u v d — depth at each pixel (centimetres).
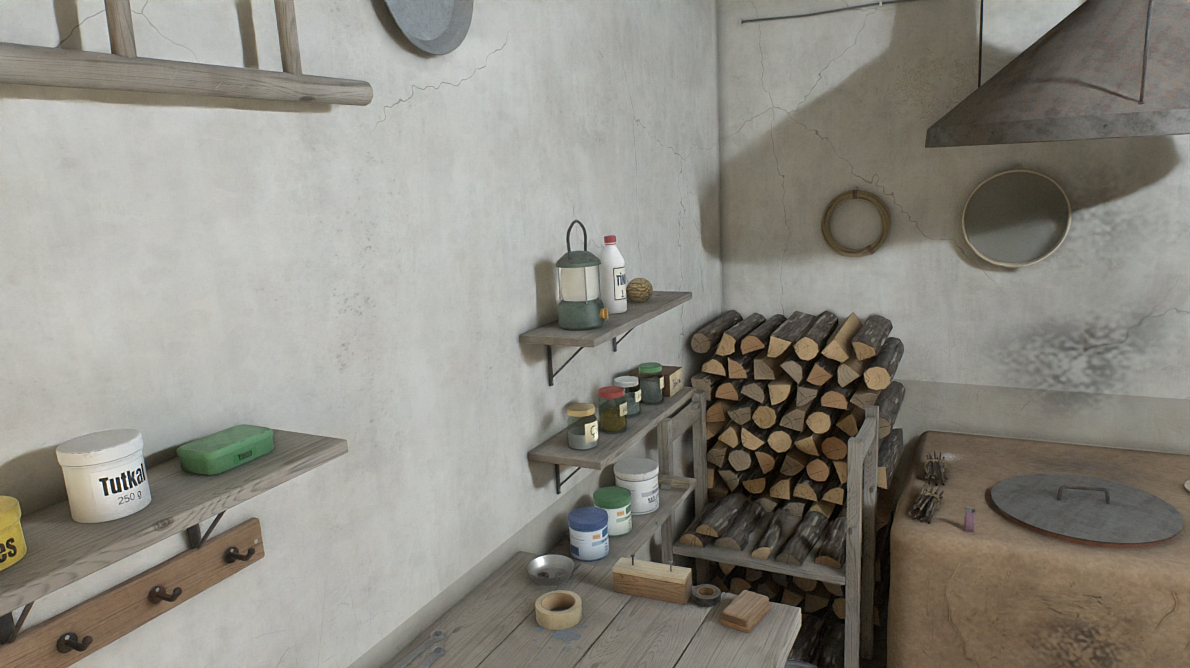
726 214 333.6
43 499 100.3
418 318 163.5
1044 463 276.6
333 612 146.3
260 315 128.5
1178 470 265.0
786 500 320.9
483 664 156.9
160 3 110.8
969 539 226.9
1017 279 289.5
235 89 111.7
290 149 132.2
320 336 140.1
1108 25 194.3
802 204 318.5
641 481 233.3
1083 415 289.3
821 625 290.8
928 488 261.6
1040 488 250.3
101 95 104.2
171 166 113.5
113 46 97.7
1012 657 225.9
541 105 202.3
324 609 144.2
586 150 225.2
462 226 175.3
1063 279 282.8
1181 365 272.4
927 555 230.3
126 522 94.0
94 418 105.5
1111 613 211.3
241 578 127.7
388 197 153.8
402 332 159.4
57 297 100.6
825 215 313.1
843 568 253.3
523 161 196.1
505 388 194.0
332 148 140.4
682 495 247.8
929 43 285.9
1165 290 269.9
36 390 99.0
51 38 98.5
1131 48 186.2
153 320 112.2
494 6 181.9
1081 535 220.6
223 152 120.9
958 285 298.9
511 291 194.2
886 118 297.7
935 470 264.8
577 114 219.4
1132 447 284.4
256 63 125.4
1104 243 274.9
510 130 190.3
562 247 215.7
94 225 104.3
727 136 326.3
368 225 149.3
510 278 193.5
